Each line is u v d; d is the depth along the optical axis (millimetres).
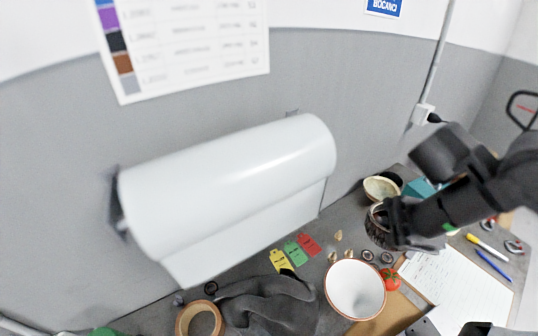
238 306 398
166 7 177
